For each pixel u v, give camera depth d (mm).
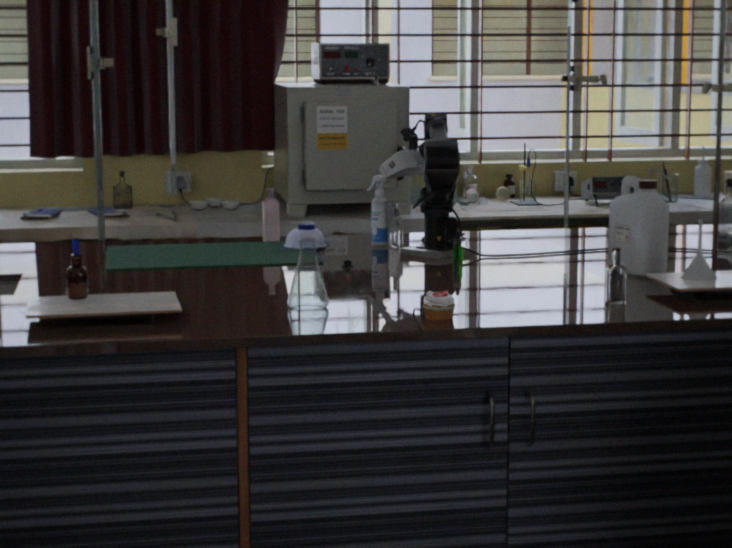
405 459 2783
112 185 6088
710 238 3957
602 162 6466
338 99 5627
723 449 2902
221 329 2724
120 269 3434
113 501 2691
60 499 2672
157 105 5919
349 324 2769
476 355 2775
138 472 2691
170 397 2679
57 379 2636
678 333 2844
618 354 2828
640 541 2901
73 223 5493
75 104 5926
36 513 2668
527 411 2813
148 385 2668
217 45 5953
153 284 3232
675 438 2879
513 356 2789
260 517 2748
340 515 2777
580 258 3600
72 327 2747
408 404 2766
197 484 2715
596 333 2813
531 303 2985
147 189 6117
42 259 3608
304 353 2713
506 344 2783
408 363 2753
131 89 5963
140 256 3626
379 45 5843
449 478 2805
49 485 2664
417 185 6328
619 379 2837
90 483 2678
